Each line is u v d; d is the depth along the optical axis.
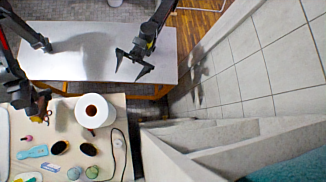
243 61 0.530
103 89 1.647
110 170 0.749
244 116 0.549
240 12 0.482
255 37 0.455
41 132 0.709
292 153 0.171
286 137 0.173
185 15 2.026
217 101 0.738
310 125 0.186
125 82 0.845
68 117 0.753
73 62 0.792
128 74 0.841
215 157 0.150
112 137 0.782
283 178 0.111
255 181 0.114
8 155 0.645
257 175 0.123
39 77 0.740
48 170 0.645
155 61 0.885
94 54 0.823
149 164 0.404
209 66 0.784
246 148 0.158
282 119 0.339
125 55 0.589
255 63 0.472
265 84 0.438
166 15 0.683
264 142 0.165
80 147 0.711
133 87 1.715
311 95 0.299
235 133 0.399
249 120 0.415
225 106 0.673
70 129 0.745
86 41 0.826
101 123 0.524
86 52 0.816
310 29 0.288
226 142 0.389
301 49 0.312
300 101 0.326
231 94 0.623
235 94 0.596
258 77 0.466
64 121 0.745
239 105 0.576
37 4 1.649
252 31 0.464
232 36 0.573
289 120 0.319
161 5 0.661
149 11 1.927
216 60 0.712
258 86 0.469
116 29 0.874
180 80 1.259
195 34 1.996
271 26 0.386
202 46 0.807
